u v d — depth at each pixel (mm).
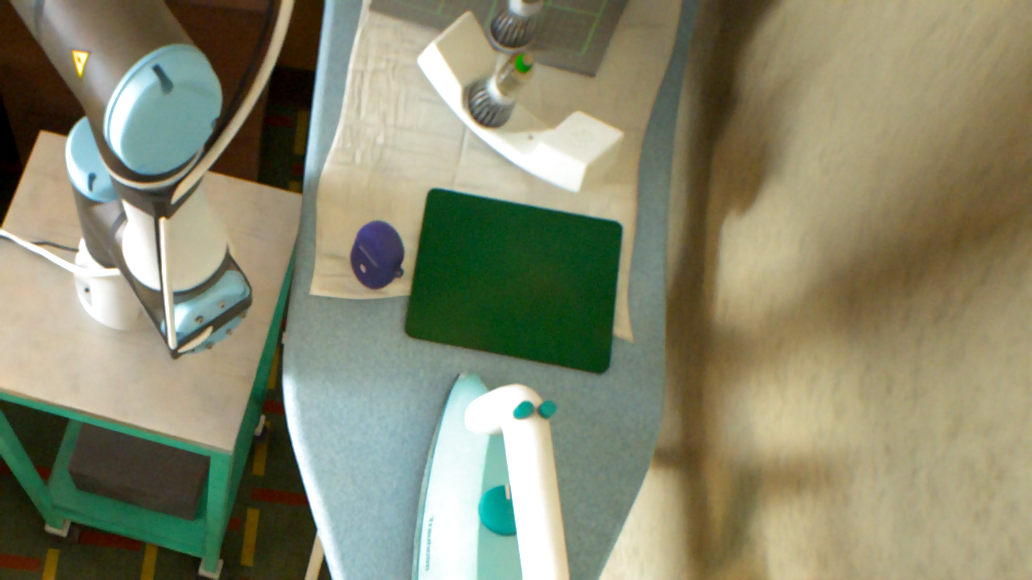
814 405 593
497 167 745
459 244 722
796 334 624
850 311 584
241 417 843
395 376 697
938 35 611
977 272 522
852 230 604
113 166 510
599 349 699
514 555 582
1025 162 528
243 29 1171
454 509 606
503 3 761
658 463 788
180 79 429
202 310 662
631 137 752
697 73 848
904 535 513
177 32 437
